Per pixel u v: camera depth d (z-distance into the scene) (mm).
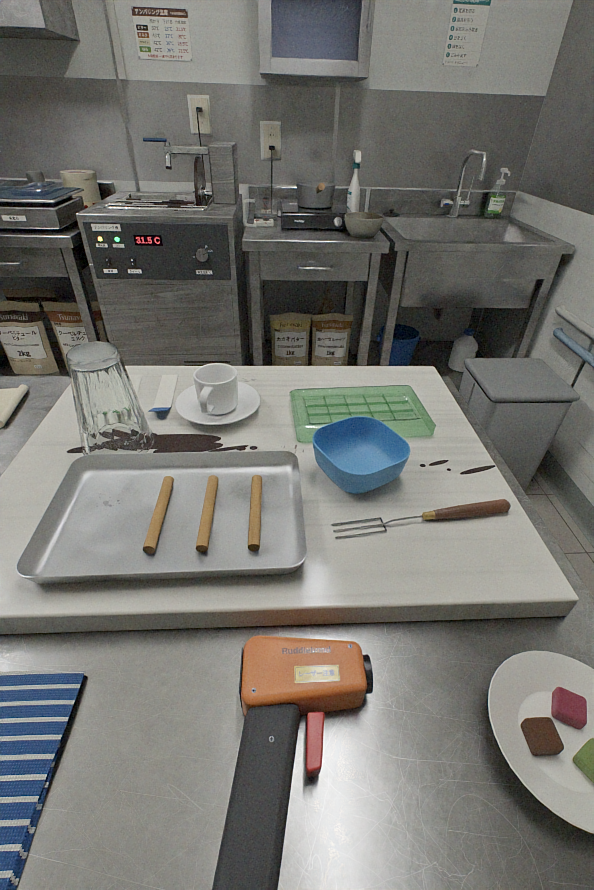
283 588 397
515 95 1862
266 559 420
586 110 1623
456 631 400
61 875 267
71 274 1659
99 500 476
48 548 421
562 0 1690
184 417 582
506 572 418
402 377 723
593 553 1556
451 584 405
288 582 402
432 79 1816
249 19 1679
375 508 481
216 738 327
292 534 445
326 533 450
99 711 339
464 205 2030
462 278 1762
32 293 2050
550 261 1701
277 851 255
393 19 1699
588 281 1621
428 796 303
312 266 1686
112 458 510
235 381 589
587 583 1454
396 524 463
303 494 495
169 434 578
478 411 1550
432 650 386
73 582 388
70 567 406
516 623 408
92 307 1931
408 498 495
